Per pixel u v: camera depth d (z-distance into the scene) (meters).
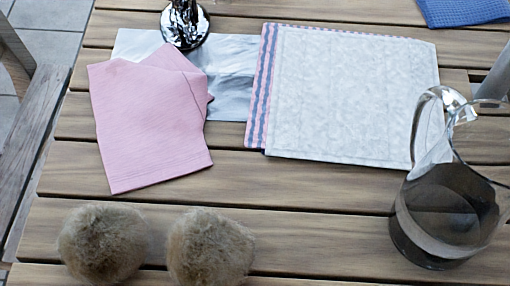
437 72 0.811
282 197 0.686
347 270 0.633
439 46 0.849
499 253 0.650
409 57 0.819
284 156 0.713
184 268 0.576
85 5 1.939
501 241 0.660
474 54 0.841
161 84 0.741
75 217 0.584
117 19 0.863
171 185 0.691
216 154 0.720
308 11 0.886
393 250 0.649
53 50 1.811
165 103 0.731
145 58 0.806
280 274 0.634
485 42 0.857
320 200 0.685
